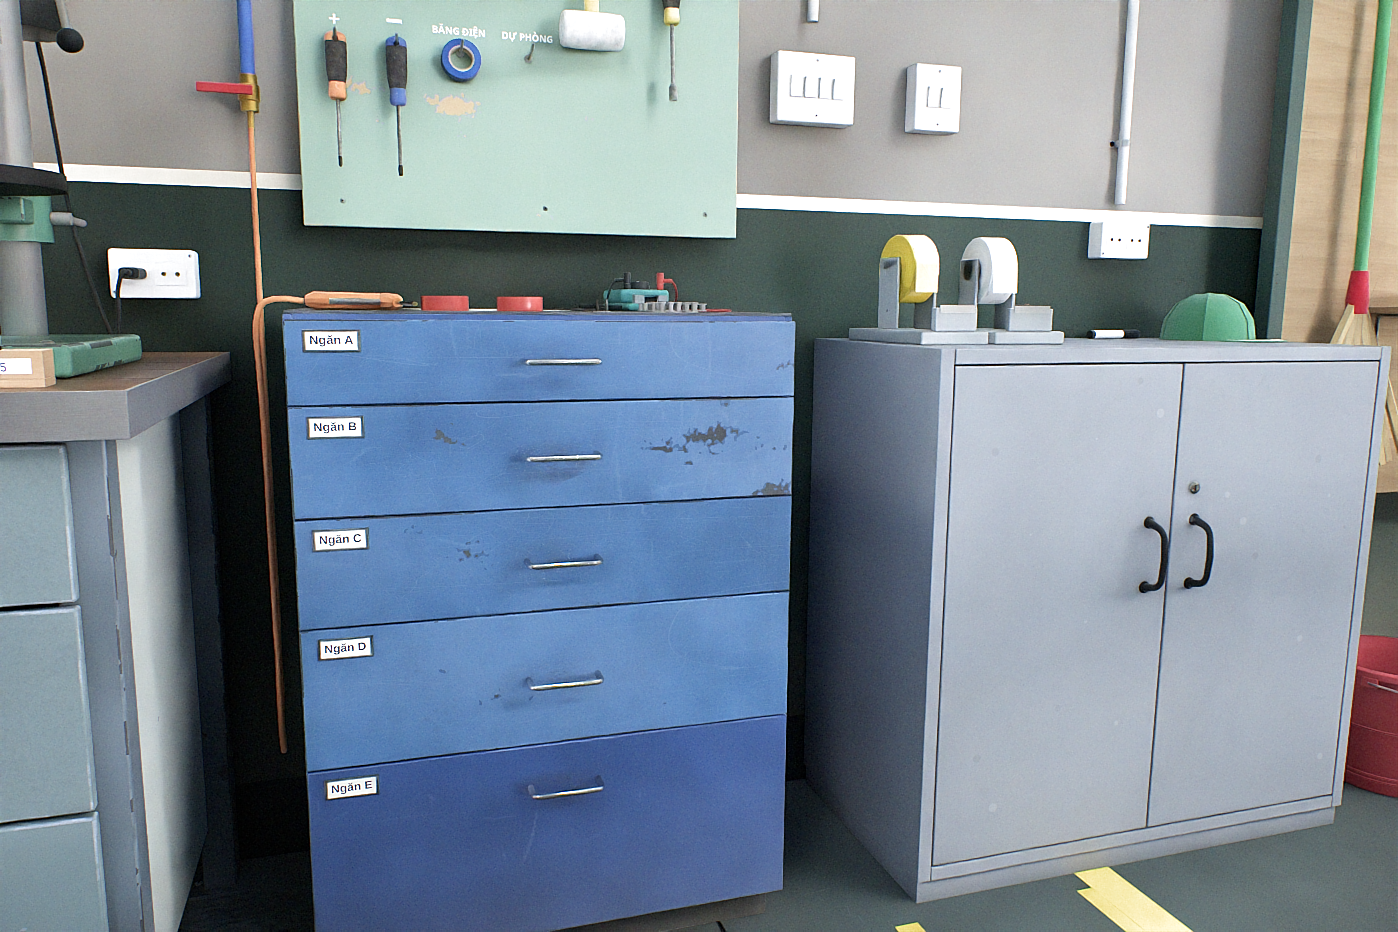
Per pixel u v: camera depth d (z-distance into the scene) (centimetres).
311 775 133.6
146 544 130.2
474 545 135.8
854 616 183.5
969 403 155.1
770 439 146.6
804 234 193.0
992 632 162.6
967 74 198.4
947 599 159.1
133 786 102.2
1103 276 214.9
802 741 209.1
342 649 132.3
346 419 128.2
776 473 147.7
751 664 151.0
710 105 179.9
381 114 163.7
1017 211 206.2
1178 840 182.6
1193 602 174.5
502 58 168.1
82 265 146.0
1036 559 163.1
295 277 166.9
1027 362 157.2
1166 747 177.4
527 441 135.9
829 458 191.0
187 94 158.3
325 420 127.5
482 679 138.8
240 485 169.0
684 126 179.1
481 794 141.2
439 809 139.6
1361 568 185.4
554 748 143.5
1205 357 167.5
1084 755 172.1
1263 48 218.8
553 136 172.5
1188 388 167.4
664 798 149.9
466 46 164.2
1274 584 179.5
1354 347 177.1
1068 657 168.0
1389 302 226.5
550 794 140.4
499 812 142.4
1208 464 171.0
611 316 138.7
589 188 175.6
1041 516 162.2
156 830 129.3
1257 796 185.9
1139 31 208.8
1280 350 172.1
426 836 139.6
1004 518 160.1
